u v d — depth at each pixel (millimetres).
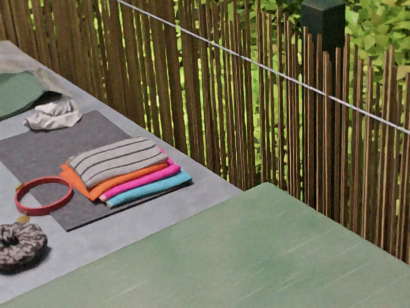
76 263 1329
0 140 1684
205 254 1127
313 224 1173
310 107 1352
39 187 1522
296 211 1202
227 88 1536
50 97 1845
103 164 1511
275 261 1106
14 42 2251
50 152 1631
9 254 1313
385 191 1267
